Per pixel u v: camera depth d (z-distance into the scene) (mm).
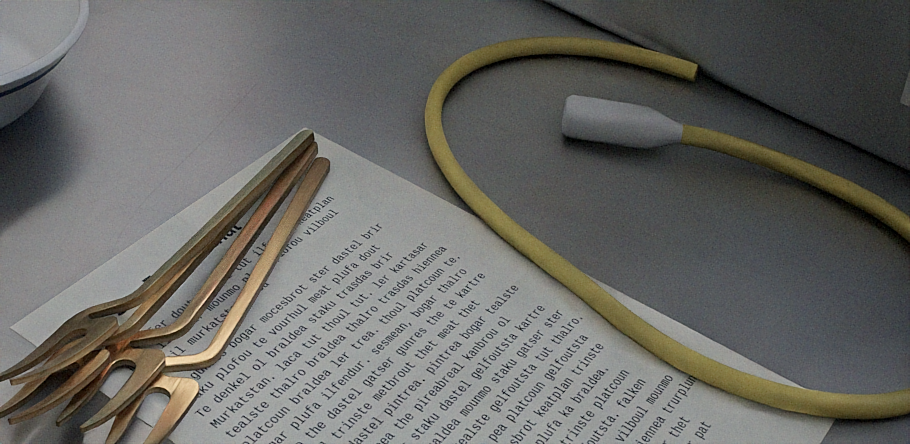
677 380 353
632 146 434
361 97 449
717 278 388
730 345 366
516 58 478
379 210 400
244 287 363
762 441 338
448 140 433
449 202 407
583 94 462
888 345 371
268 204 389
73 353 329
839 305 383
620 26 490
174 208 394
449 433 331
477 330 362
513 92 460
